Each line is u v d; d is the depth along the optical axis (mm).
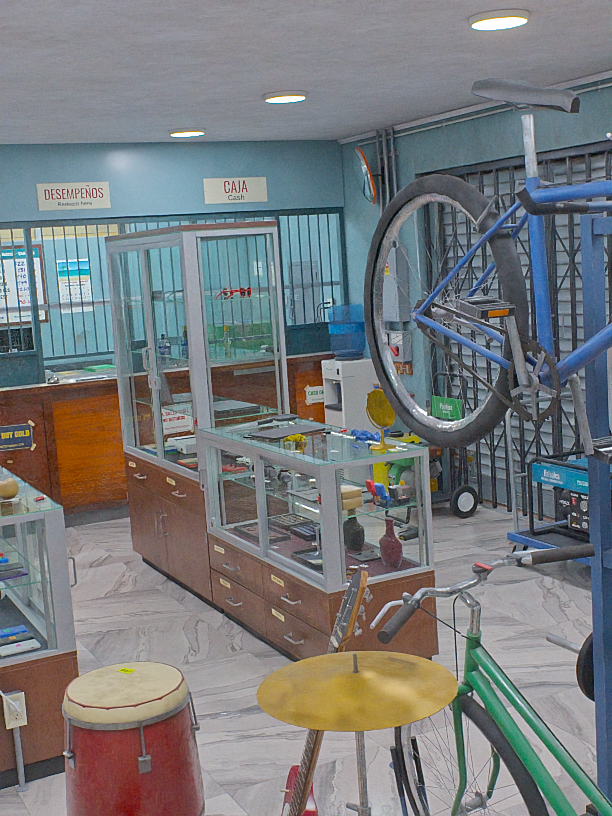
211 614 5466
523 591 5501
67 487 7460
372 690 1899
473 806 2772
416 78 5549
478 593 5517
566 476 5469
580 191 2155
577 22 4381
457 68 5321
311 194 8231
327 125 7319
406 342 7739
